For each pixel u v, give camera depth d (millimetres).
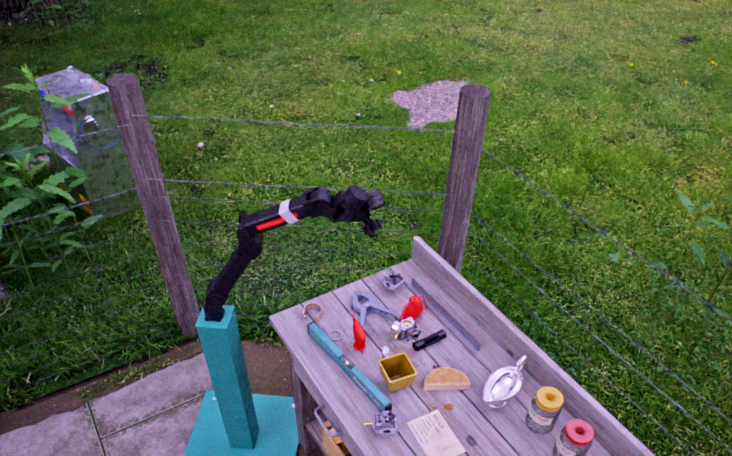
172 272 2601
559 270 3269
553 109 4795
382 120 4595
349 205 1635
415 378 1790
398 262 3310
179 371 2740
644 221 3675
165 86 4984
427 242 3435
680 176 4073
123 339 2807
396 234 3510
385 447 1607
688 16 6731
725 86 5232
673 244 3471
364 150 4258
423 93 5017
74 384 2679
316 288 3140
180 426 2513
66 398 2601
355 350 1871
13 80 5082
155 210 2366
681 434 2496
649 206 3798
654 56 5788
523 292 3107
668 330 2963
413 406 1712
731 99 5057
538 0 6985
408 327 1878
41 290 3115
